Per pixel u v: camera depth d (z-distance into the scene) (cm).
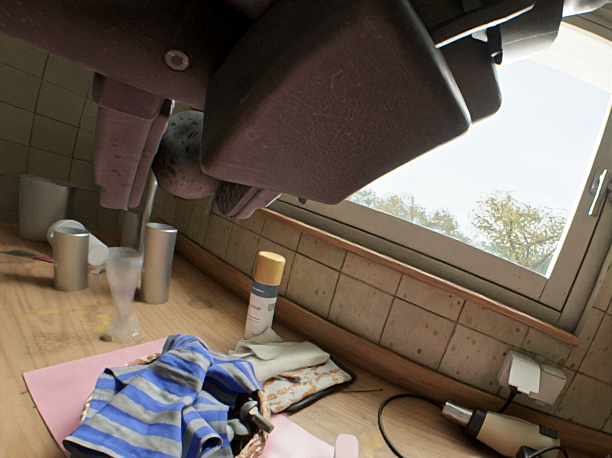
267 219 55.8
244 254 57.7
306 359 42.3
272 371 35.3
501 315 54.9
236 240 57.4
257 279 38.8
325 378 41.5
